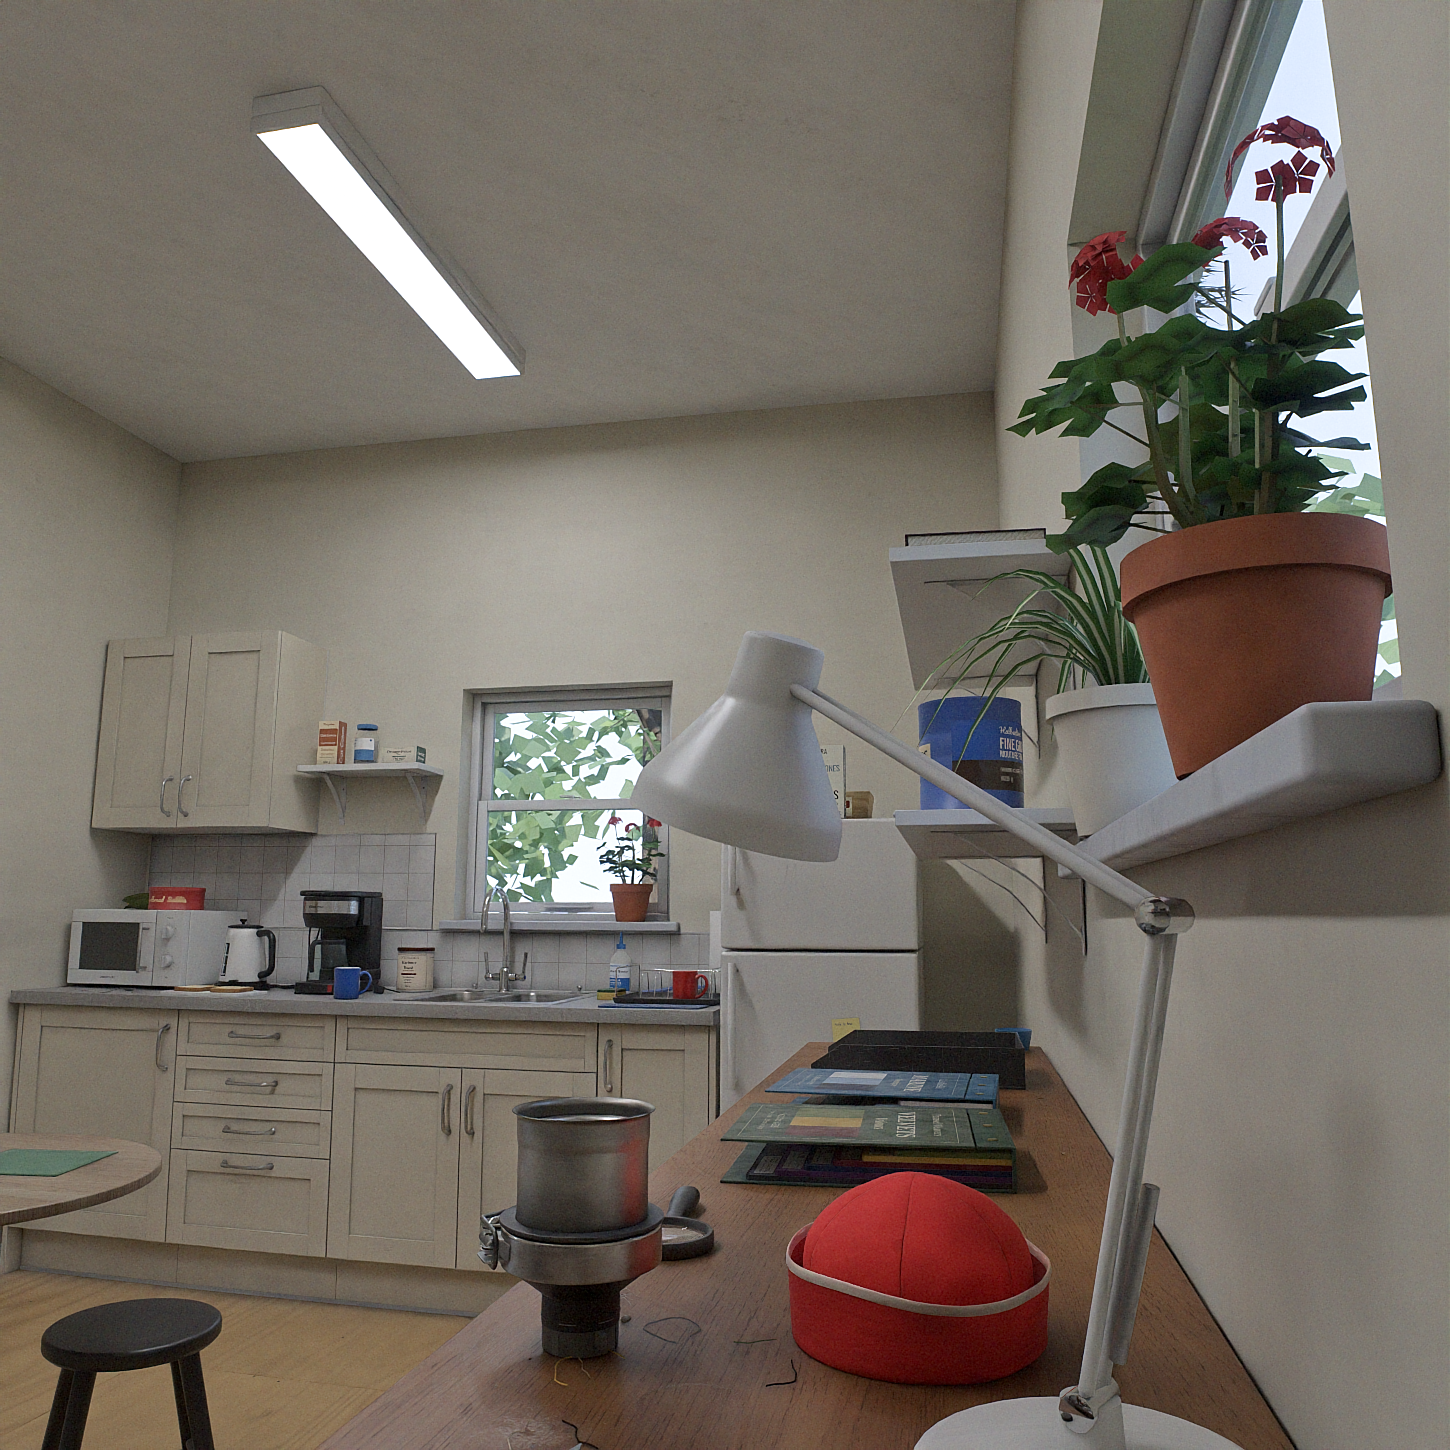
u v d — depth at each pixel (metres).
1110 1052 1.348
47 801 3.805
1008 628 1.160
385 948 4.023
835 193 2.837
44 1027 3.605
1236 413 0.703
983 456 3.882
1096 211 1.468
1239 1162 0.722
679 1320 0.752
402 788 4.118
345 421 4.171
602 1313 0.692
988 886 3.652
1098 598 1.120
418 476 4.312
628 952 3.844
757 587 3.969
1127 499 0.695
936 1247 0.675
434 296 3.156
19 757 3.690
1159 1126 1.018
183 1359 1.872
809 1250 0.724
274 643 3.942
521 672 4.097
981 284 3.248
